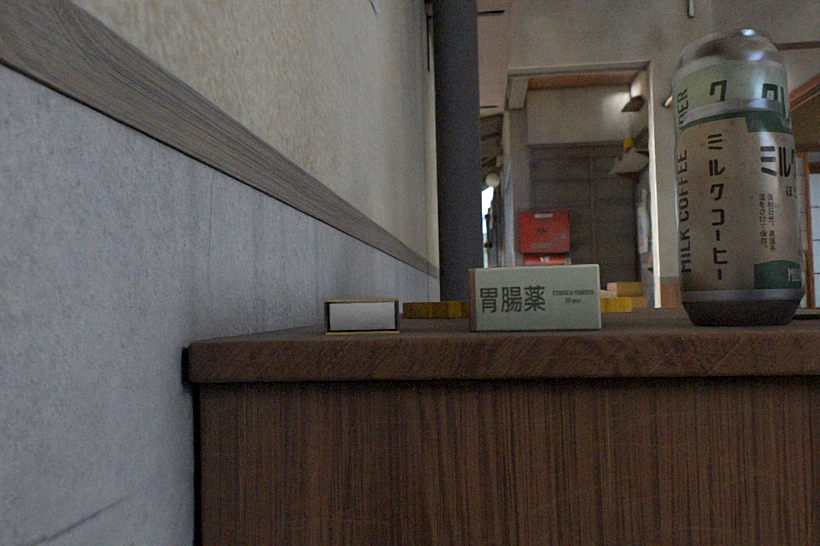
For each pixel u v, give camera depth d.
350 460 0.303
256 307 0.407
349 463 0.303
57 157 0.219
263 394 0.308
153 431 0.277
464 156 1.635
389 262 0.998
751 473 0.285
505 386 0.297
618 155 5.290
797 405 0.285
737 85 0.407
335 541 0.302
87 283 0.234
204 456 0.310
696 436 0.288
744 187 0.311
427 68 1.877
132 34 0.269
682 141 0.334
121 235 0.257
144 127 0.273
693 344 0.278
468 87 1.647
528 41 3.536
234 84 0.379
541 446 0.295
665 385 0.290
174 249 0.301
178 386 0.301
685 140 0.331
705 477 0.287
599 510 0.291
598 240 5.281
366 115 0.829
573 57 3.509
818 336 0.274
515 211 5.346
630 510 0.290
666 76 3.458
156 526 0.277
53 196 0.216
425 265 1.607
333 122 0.639
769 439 0.285
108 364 0.245
